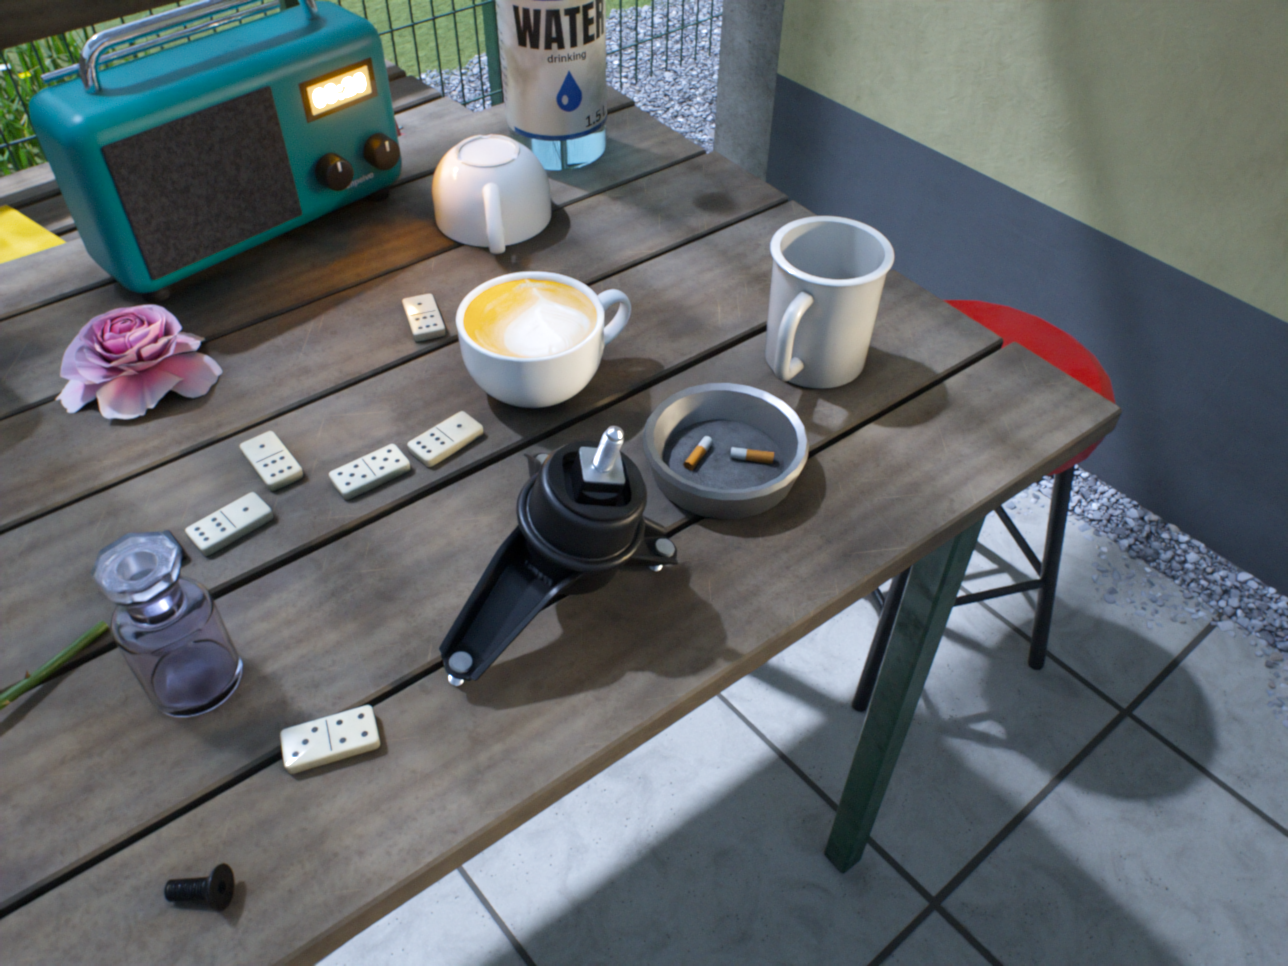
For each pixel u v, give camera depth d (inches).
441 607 24.21
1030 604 61.08
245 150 31.01
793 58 71.99
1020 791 52.84
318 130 32.54
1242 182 52.67
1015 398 29.53
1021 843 50.87
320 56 31.42
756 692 56.70
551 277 29.24
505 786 21.09
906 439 28.31
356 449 27.75
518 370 26.85
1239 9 49.17
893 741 41.26
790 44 71.61
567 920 48.09
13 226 54.32
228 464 27.31
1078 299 63.23
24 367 30.05
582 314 28.18
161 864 19.90
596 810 51.85
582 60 35.16
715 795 52.47
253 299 32.43
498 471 27.30
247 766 21.39
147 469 27.32
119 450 27.65
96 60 28.21
